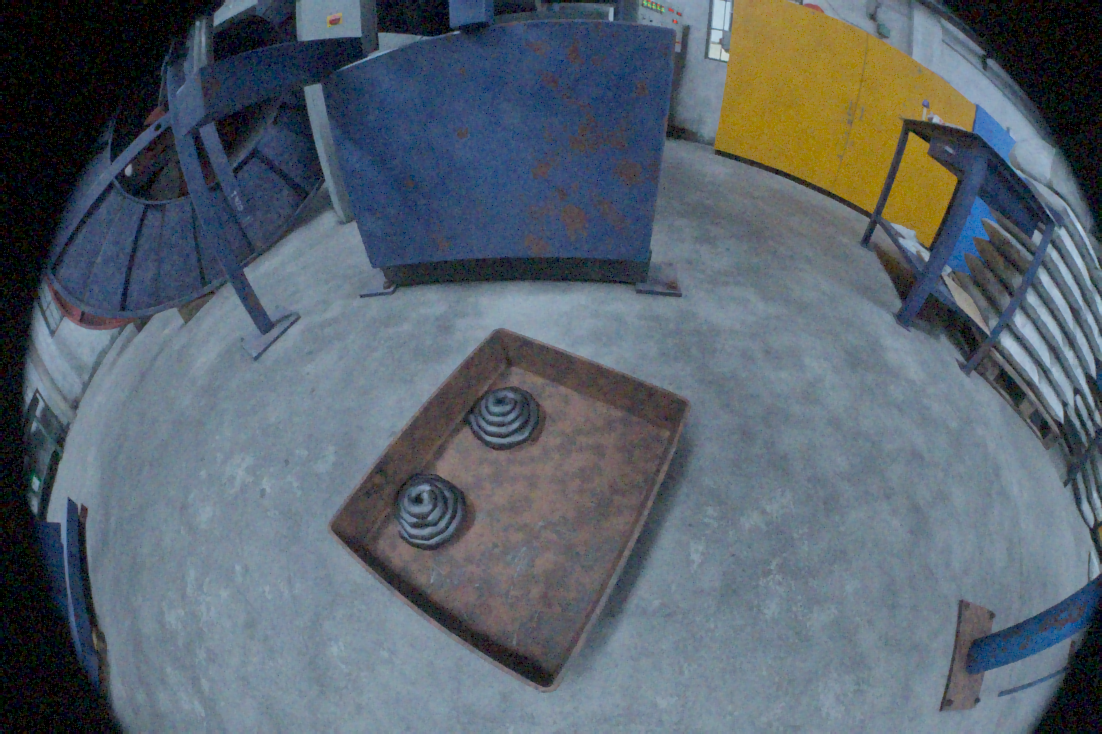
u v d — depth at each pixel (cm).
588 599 42.6
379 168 50.8
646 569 45.3
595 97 42.0
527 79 39.1
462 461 54.5
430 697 33.3
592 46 33.6
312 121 85.2
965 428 60.3
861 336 79.5
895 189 146.2
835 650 35.2
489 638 38.9
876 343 78.4
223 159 67.0
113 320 69.6
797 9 73.4
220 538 41.2
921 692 24.9
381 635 37.7
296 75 23.0
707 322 76.9
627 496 51.6
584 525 48.9
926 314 97.5
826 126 146.4
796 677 33.9
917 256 85.2
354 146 45.3
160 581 30.2
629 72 37.4
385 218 60.9
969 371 74.4
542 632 39.8
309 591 39.6
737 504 50.9
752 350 71.9
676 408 53.6
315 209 153.1
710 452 56.5
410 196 57.3
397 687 33.5
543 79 39.2
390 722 30.0
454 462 54.3
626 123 45.9
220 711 20.0
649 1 115.5
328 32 45.1
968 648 25.0
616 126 46.6
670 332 74.1
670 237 103.7
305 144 107.1
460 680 35.3
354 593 40.8
